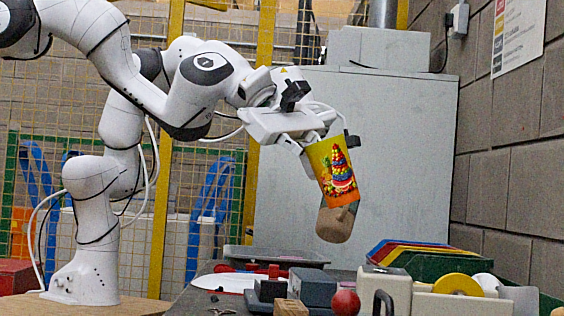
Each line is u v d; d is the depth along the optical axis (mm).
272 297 1485
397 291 1092
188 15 7107
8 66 7068
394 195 2538
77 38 1649
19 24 1610
